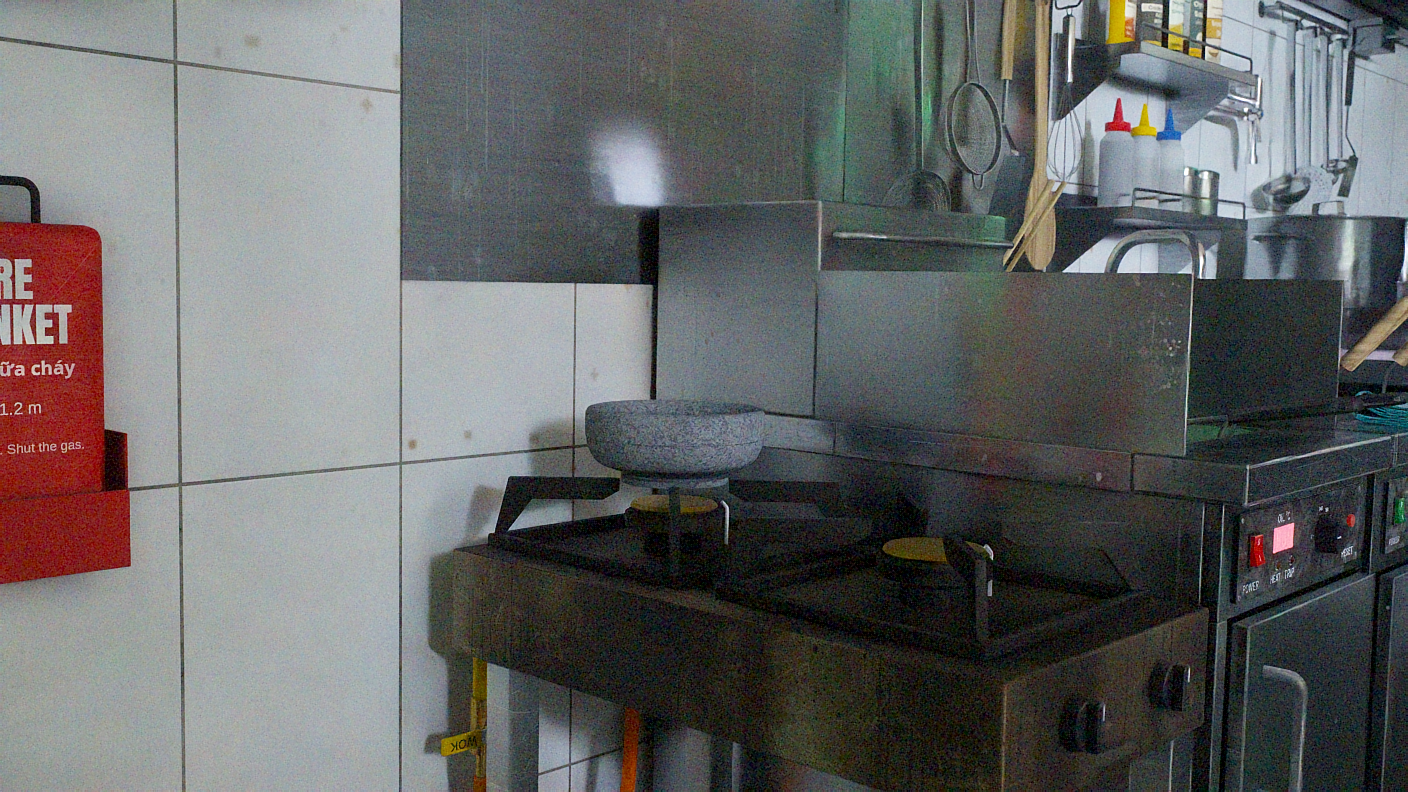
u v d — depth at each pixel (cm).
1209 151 293.5
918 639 107.2
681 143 176.9
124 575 127.9
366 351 145.2
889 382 148.9
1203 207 266.9
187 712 133.3
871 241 161.9
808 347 156.5
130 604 128.5
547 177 161.1
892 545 122.3
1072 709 103.8
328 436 142.6
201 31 129.7
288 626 140.7
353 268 143.3
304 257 139.1
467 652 142.4
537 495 144.2
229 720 136.6
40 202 120.1
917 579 118.0
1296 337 157.4
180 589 131.9
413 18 146.2
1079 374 133.2
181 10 128.1
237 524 135.8
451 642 155.9
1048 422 135.8
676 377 171.4
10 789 121.7
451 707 156.6
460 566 142.5
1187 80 261.1
